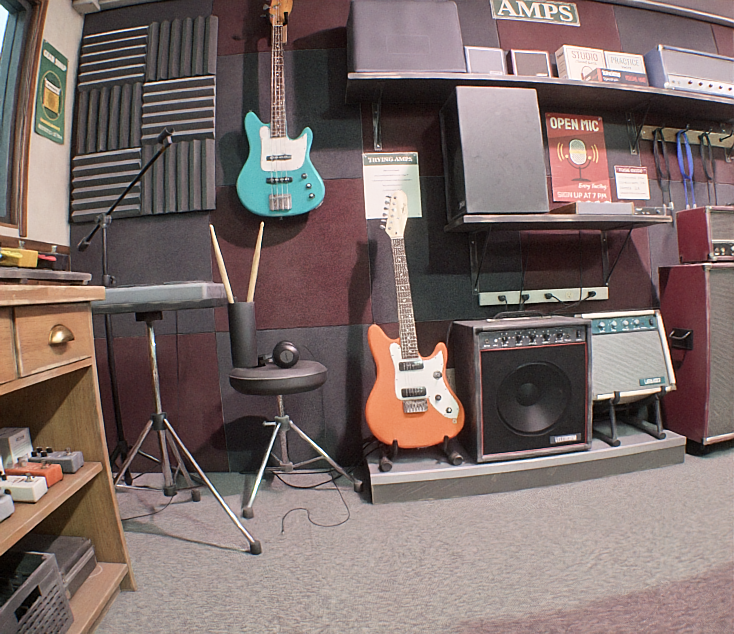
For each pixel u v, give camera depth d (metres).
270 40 2.208
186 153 2.178
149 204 2.170
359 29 1.969
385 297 2.299
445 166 2.241
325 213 2.264
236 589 1.283
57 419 1.198
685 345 2.066
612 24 2.335
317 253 2.268
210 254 2.233
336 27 2.229
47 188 1.949
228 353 2.255
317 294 2.275
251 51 2.203
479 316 2.336
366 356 2.303
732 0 2.098
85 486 1.210
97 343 2.204
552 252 2.352
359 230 2.278
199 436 2.258
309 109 2.238
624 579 1.194
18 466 1.024
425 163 2.289
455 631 1.068
